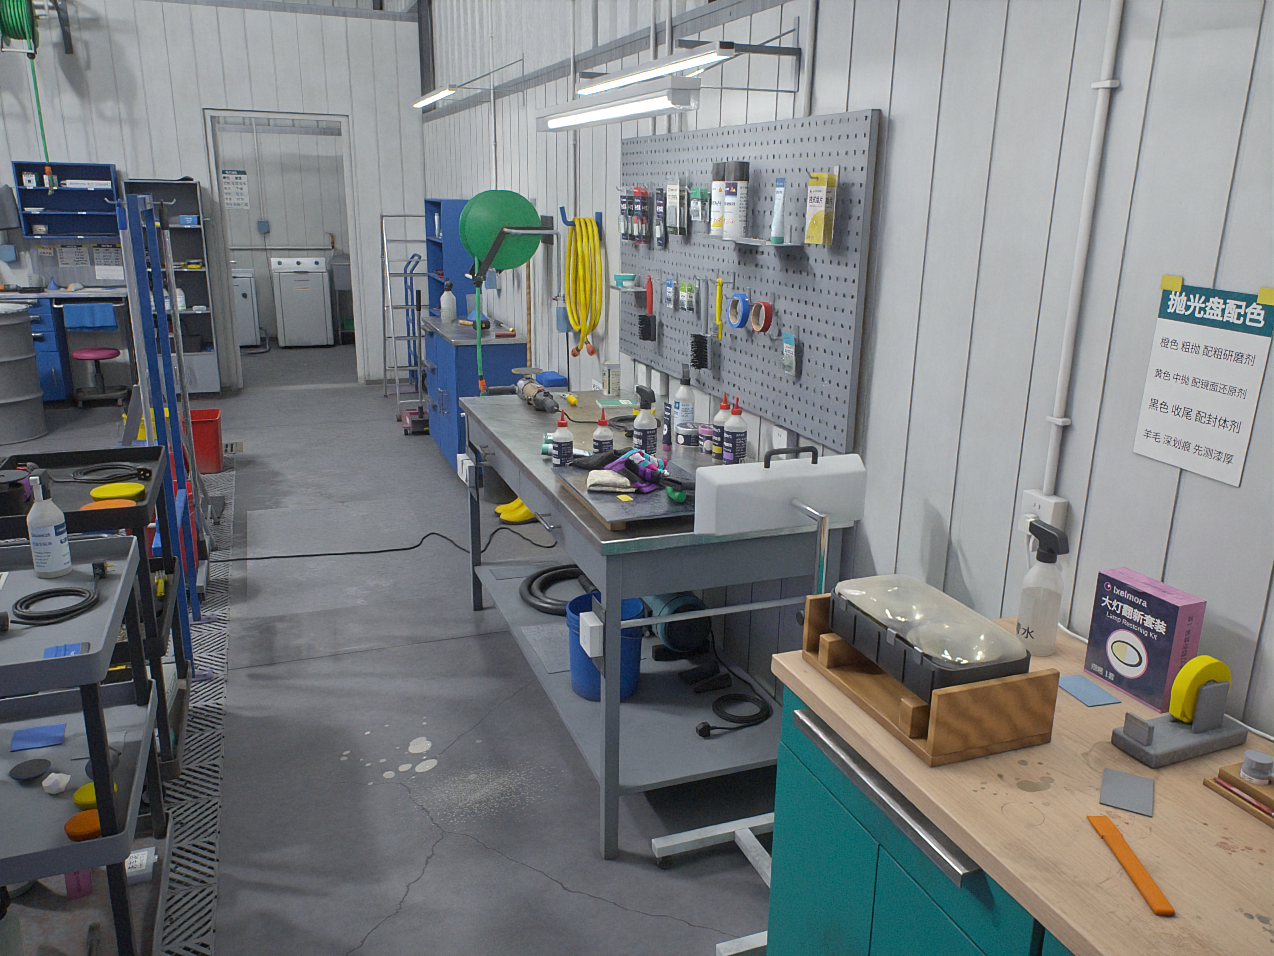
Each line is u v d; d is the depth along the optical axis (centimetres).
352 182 843.7
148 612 266.9
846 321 253.2
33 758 220.6
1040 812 137.0
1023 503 200.6
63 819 199.8
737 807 289.3
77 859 185.8
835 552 265.7
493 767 307.0
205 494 513.8
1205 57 159.5
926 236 228.5
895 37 233.3
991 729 149.2
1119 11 172.5
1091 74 180.7
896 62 233.3
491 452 354.4
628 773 269.3
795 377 279.9
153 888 235.6
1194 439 166.5
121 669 330.3
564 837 274.6
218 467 611.6
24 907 229.2
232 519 528.8
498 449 348.4
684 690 314.4
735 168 286.2
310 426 734.3
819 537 212.9
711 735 288.7
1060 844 130.4
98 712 181.7
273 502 558.1
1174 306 168.0
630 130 396.5
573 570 402.5
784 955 191.1
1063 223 189.6
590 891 253.8
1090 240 183.9
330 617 411.2
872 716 160.4
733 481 218.0
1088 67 181.2
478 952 233.2
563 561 421.3
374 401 823.3
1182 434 168.6
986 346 212.3
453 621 409.4
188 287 814.0
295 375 928.3
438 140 788.2
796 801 181.0
